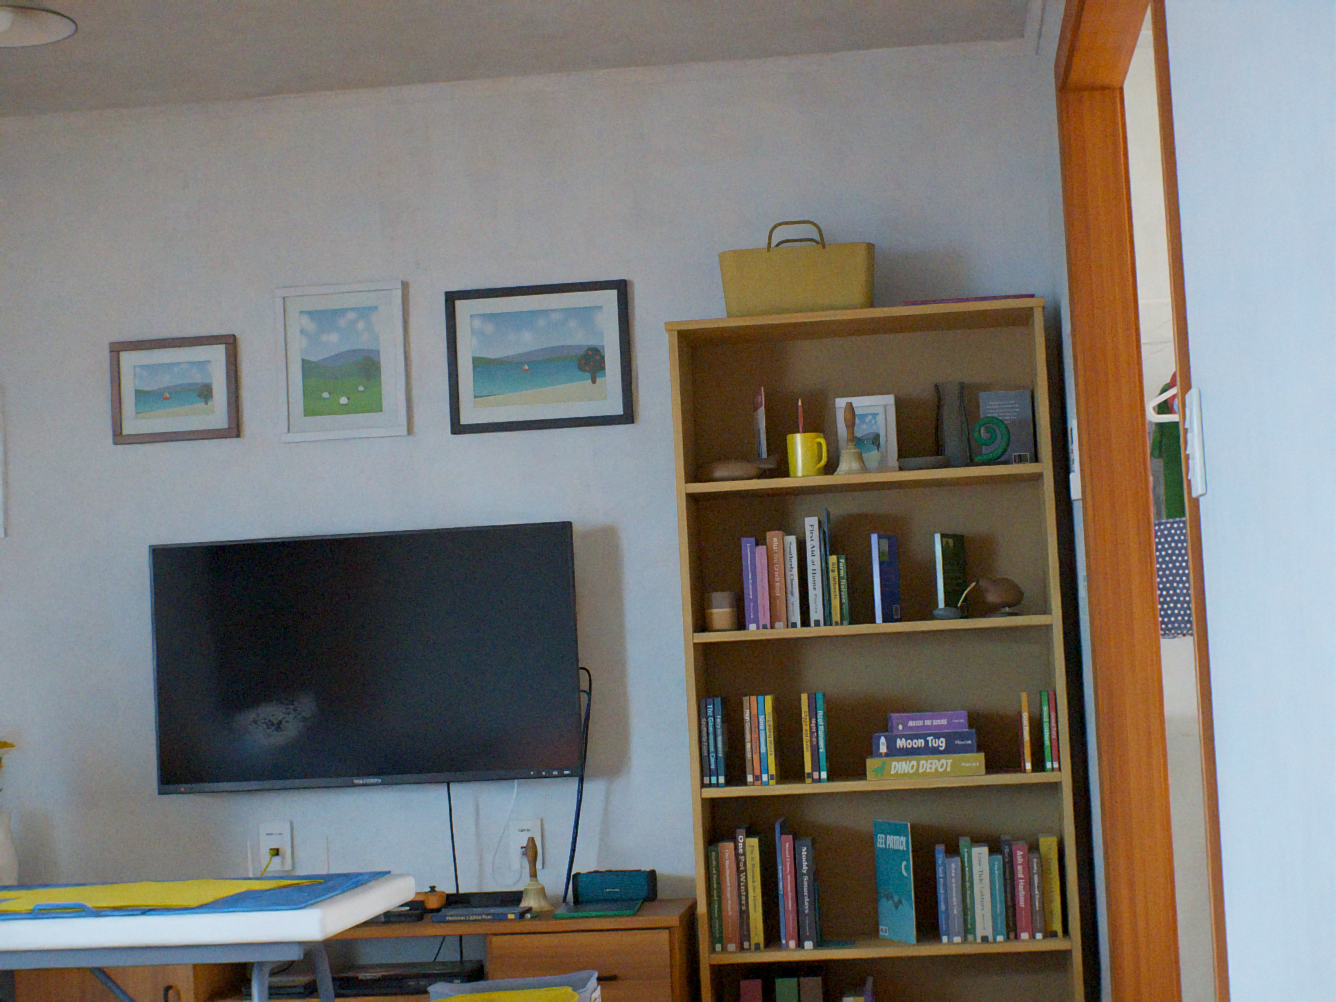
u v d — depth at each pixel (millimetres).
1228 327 2337
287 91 5642
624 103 5615
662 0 5038
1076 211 4586
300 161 5690
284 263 5678
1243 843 2453
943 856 5173
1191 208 2593
